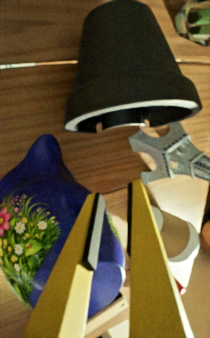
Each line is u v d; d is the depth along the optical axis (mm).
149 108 231
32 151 224
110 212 307
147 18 166
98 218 82
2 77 192
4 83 195
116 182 294
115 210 310
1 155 215
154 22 170
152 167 315
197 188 383
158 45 160
